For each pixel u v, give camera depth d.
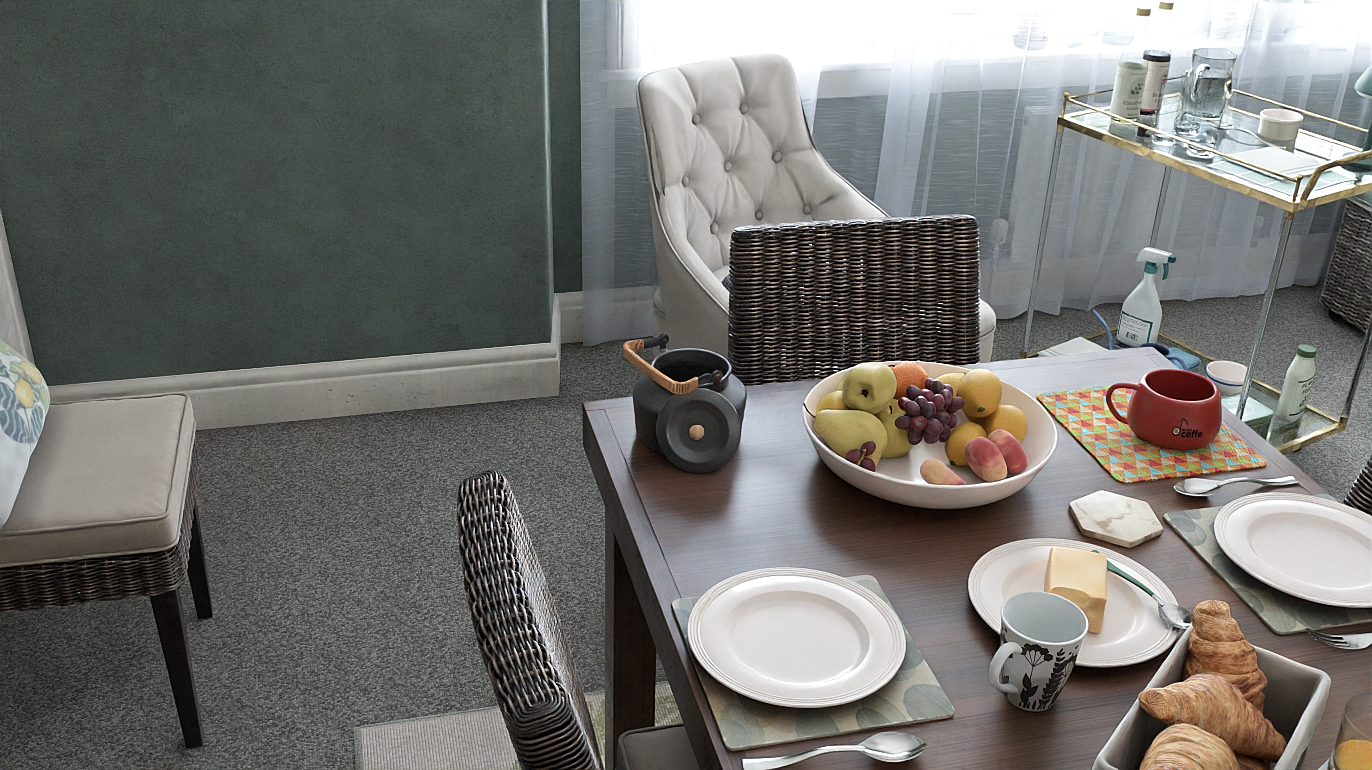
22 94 2.867
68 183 2.975
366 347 3.330
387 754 2.359
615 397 3.503
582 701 1.605
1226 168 2.938
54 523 2.102
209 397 3.271
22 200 2.968
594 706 2.480
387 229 3.202
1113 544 1.652
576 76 3.439
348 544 2.906
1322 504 1.702
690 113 2.970
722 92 3.020
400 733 2.405
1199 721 1.223
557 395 3.503
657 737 1.714
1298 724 1.243
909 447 1.787
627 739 1.721
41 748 2.355
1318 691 1.274
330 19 2.949
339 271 3.222
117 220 3.039
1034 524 1.686
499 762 2.350
